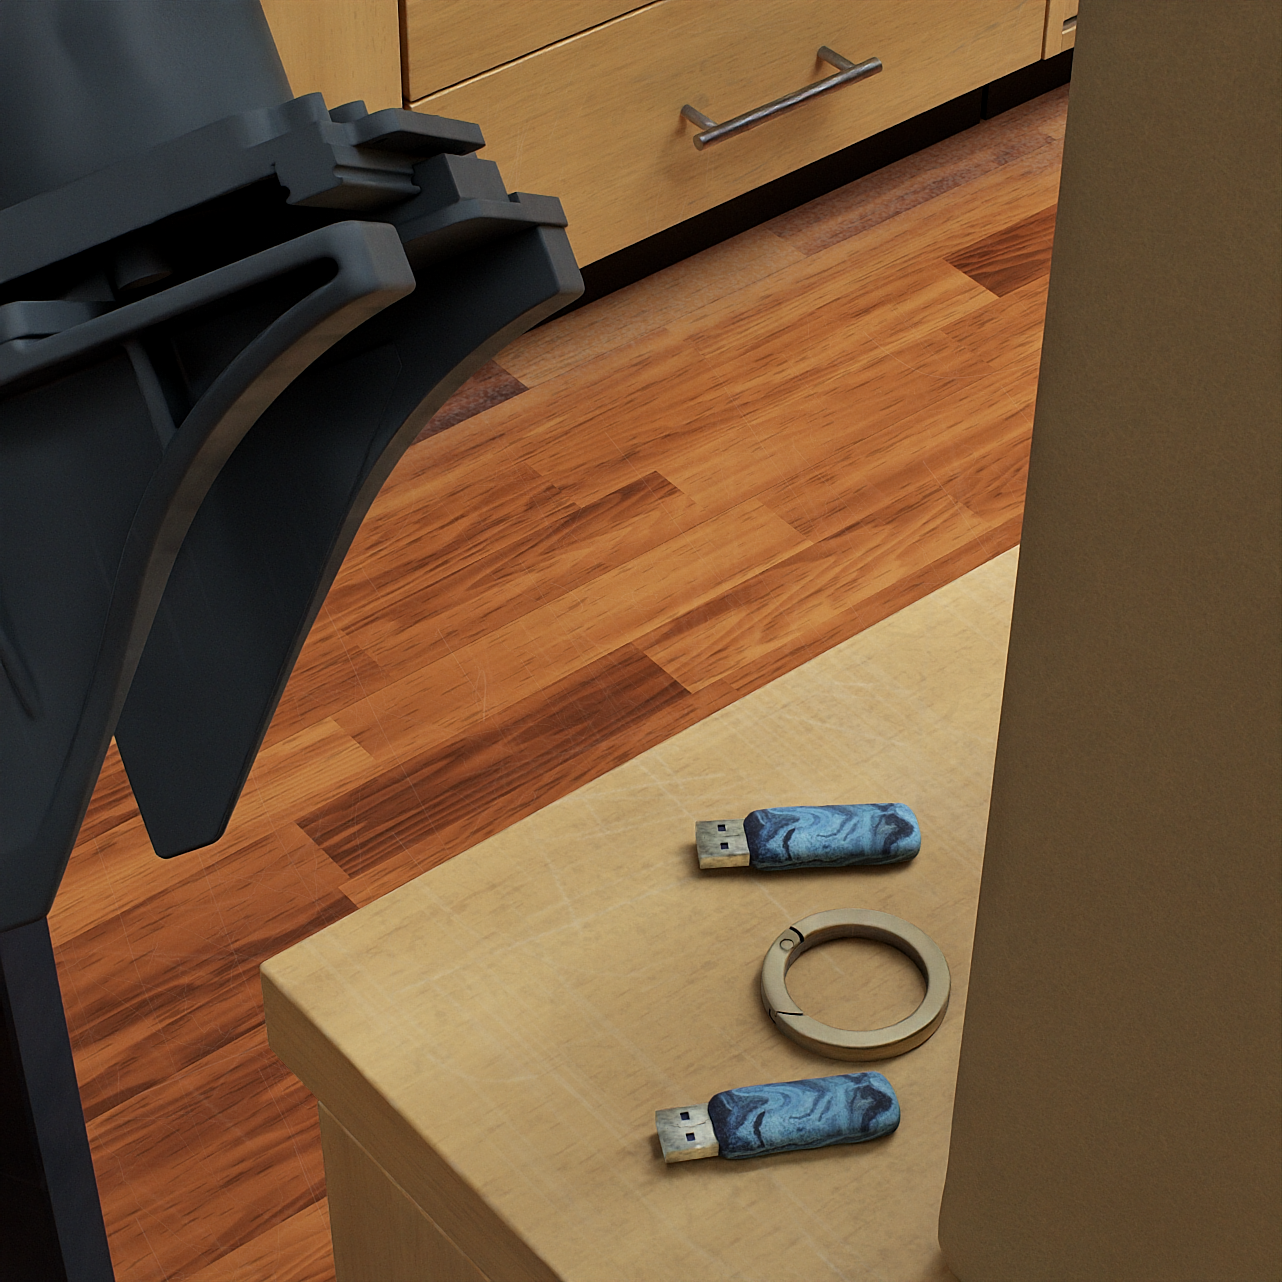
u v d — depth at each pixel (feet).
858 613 7.184
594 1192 2.252
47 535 1.549
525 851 2.494
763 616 7.175
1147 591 1.702
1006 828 1.883
